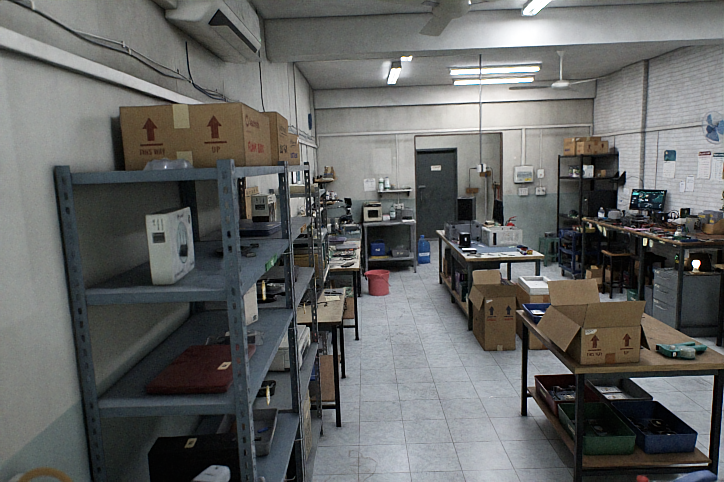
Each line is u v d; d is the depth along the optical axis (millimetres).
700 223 5255
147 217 1399
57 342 1299
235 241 1323
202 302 2294
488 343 4737
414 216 8647
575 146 7923
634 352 2535
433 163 11287
